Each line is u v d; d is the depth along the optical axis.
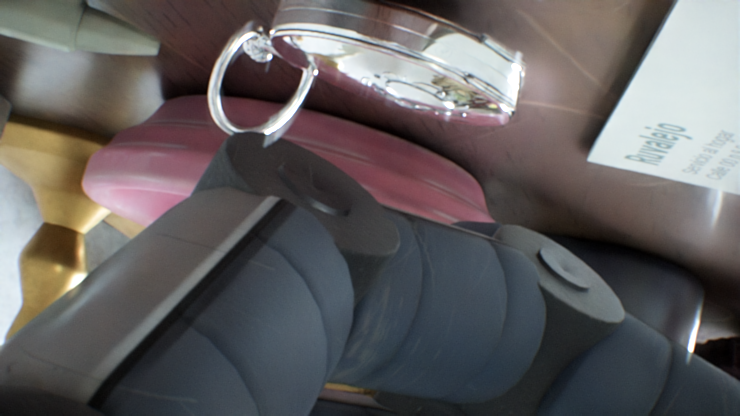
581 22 0.208
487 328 0.115
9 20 0.258
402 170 0.306
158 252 0.083
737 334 0.499
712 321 0.482
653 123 0.246
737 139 0.242
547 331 0.122
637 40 0.209
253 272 0.085
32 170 0.439
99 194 0.337
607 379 0.124
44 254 0.442
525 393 0.125
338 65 0.217
